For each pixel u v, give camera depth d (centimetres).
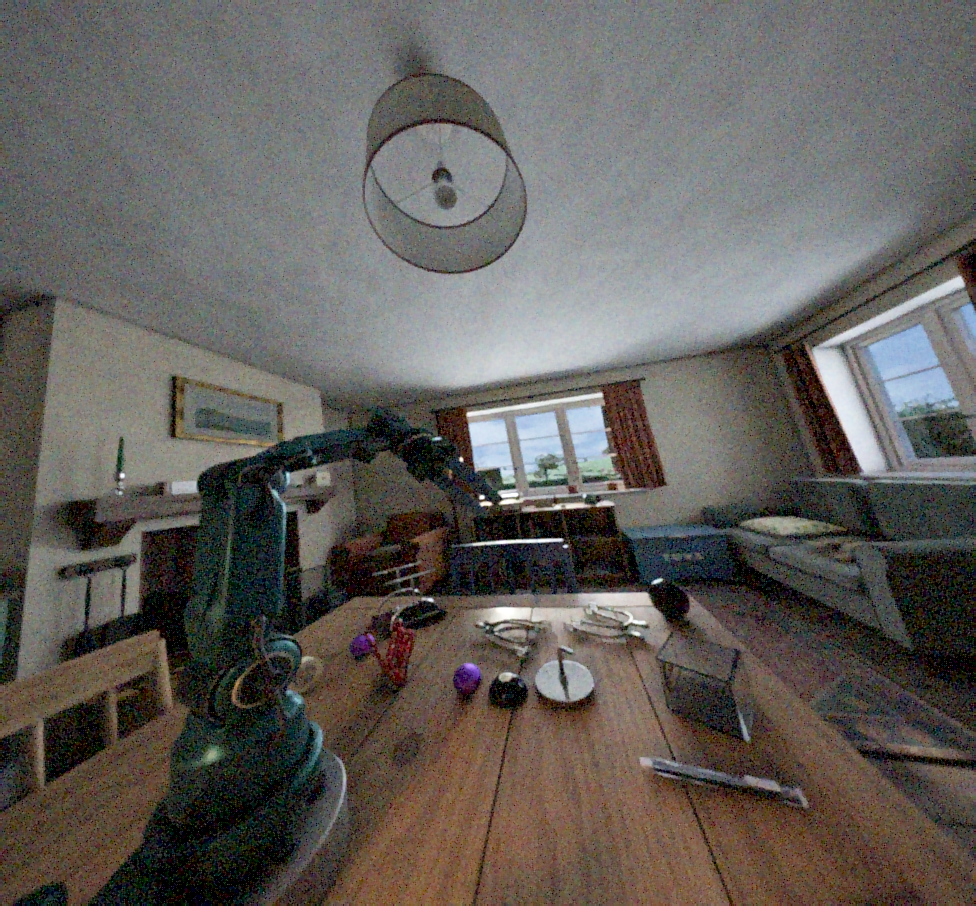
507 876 22.3
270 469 28.8
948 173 106.5
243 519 26.0
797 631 139.3
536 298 157.4
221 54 61.7
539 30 62.7
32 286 116.9
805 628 141.2
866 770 27.2
